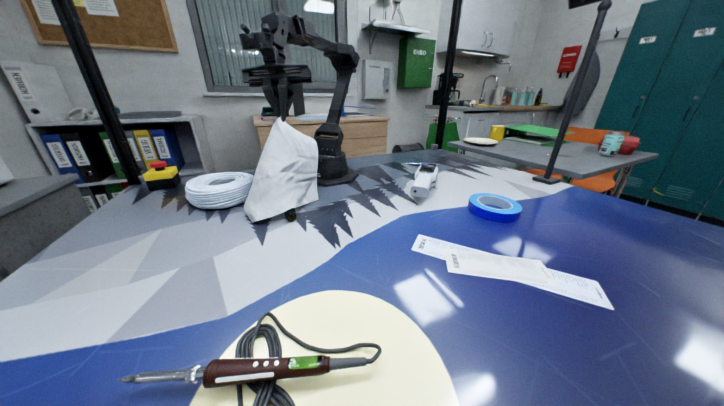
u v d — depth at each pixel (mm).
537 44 3114
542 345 263
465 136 2382
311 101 2147
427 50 2317
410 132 2770
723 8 1614
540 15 3011
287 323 287
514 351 256
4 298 317
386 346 261
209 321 289
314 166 596
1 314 294
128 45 1503
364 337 271
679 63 1826
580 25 2686
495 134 1424
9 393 215
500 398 216
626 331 278
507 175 837
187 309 304
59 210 728
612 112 2223
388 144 2693
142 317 293
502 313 302
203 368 216
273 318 288
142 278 355
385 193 675
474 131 2414
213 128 1887
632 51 2041
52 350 253
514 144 1347
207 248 427
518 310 306
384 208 584
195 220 522
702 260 401
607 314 300
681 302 318
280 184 521
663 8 1851
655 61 1934
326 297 325
